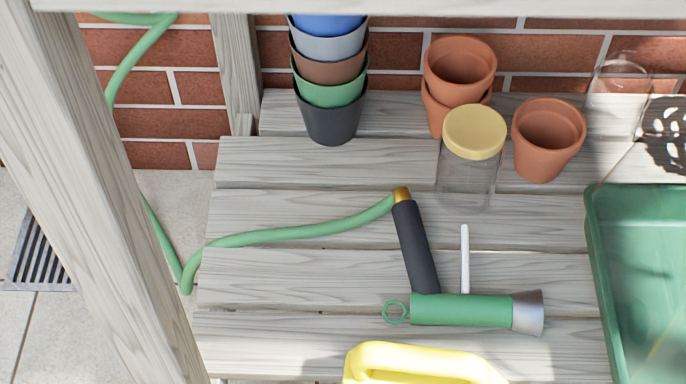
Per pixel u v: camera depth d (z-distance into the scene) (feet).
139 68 3.521
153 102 3.674
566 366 2.723
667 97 3.416
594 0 1.036
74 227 1.480
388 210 3.035
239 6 1.062
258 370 2.726
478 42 3.079
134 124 3.809
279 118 3.371
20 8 1.054
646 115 3.360
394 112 3.384
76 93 1.256
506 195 3.132
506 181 3.171
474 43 3.094
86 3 1.066
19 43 1.102
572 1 1.039
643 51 3.327
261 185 3.207
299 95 3.214
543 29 3.267
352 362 2.505
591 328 2.803
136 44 3.226
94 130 1.343
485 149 2.776
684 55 3.339
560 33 3.282
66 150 1.293
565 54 3.355
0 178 4.095
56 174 1.347
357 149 3.272
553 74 3.475
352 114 3.113
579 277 2.920
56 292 3.713
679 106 3.386
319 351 2.764
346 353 2.758
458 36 3.095
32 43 1.103
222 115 3.734
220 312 2.854
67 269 1.608
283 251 2.996
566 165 3.214
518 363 2.731
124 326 1.812
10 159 1.317
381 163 3.229
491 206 3.103
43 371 3.490
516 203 3.110
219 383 2.767
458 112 2.879
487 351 2.757
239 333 2.806
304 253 2.990
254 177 3.195
